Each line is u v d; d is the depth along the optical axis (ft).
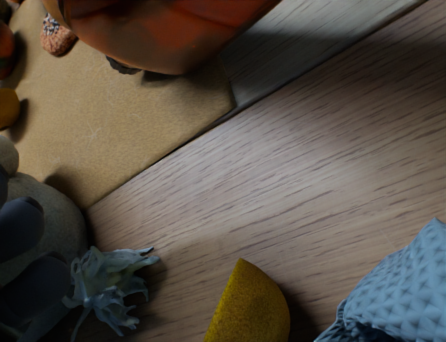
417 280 0.318
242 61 0.737
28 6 1.523
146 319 0.732
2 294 0.270
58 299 0.281
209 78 0.780
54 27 1.190
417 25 0.544
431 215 0.477
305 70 0.649
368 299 0.352
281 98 0.660
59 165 1.069
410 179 0.501
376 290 0.353
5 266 0.724
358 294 0.371
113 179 0.900
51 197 0.860
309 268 0.557
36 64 1.338
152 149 0.838
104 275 0.707
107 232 0.869
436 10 0.533
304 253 0.567
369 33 0.594
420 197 0.489
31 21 1.464
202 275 0.674
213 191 0.704
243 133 0.693
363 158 0.547
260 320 0.455
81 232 0.877
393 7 0.573
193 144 0.766
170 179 0.783
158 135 0.837
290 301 0.563
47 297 0.272
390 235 0.500
